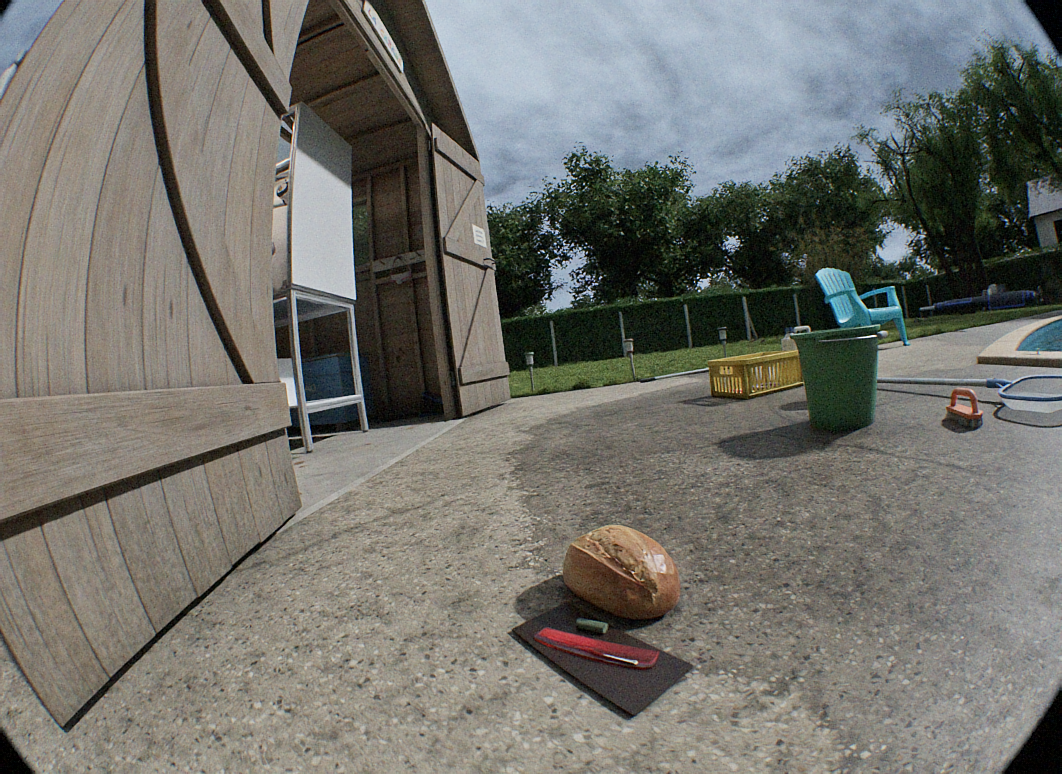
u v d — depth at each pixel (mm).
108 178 235
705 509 570
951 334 2387
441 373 2264
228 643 291
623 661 269
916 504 332
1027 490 165
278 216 2232
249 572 481
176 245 405
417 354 2880
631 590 329
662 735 182
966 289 7044
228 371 554
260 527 567
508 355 15561
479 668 295
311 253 1726
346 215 2096
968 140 4461
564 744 193
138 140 273
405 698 252
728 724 171
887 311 2343
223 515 464
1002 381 456
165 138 319
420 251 2833
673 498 648
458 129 2636
